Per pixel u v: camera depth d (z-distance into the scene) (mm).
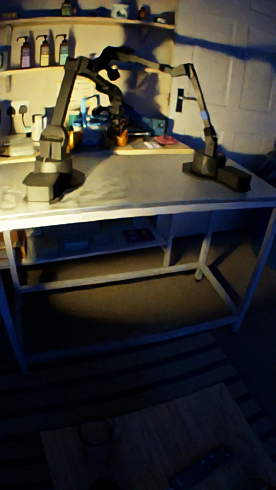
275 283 1868
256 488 498
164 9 1418
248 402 1157
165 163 1230
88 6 1290
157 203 919
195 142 1854
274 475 521
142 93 1709
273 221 1126
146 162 1222
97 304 1633
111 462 570
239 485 512
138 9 1381
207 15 1382
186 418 680
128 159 1239
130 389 1211
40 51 1256
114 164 1176
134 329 1505
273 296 1761
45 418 1051
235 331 1479
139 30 1465
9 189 939
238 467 554
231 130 1886
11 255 1359
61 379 1221
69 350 1204
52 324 1485
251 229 2443
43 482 814
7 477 800
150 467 564
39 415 1058
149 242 1832
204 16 1381
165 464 571
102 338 1441
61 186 950
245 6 1383
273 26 1507
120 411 1117
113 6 1227
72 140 1274
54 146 931
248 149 2019
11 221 808
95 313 1576
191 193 992
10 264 1383
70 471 539
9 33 1165
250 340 1467
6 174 1050
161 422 669
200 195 985
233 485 514
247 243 2254
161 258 2021
